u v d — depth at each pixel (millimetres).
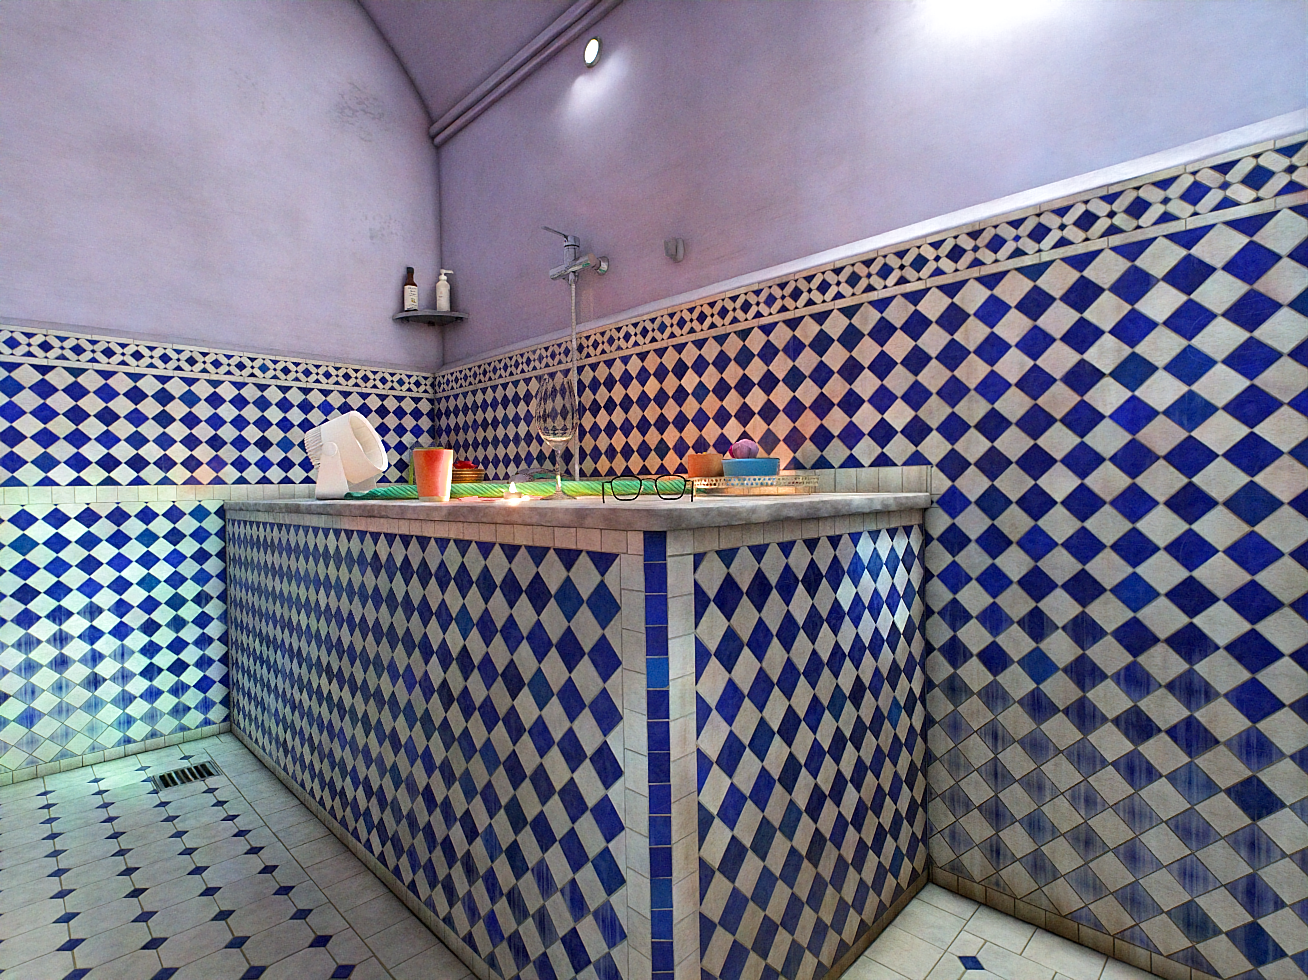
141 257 2096
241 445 2270
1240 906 994
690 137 1807
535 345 2252
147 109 2108
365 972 1109
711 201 1759
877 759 1175
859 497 1105
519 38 2314
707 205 1770
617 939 840
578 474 1892
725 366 1675
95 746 1993
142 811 1689
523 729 982
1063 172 1183
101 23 2029
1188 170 1029
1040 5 1203
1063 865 1160
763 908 927
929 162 1351
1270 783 968
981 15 1274
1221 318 1000
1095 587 1117
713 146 1750
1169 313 1045
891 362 1367
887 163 1414
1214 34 1034
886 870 1199
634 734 809
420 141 2759
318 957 1147
